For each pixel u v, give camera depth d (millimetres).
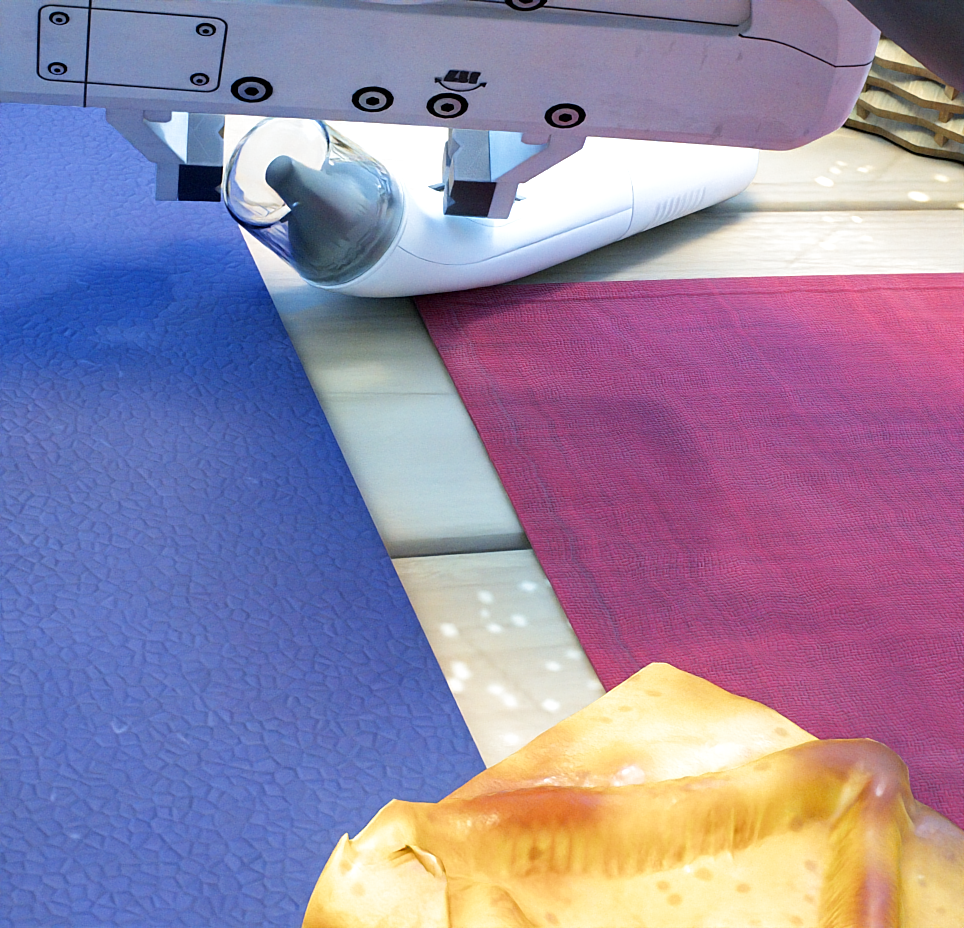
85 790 359
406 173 566
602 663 411
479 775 340
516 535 443
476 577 429
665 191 538
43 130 548
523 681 405
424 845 319
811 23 412
